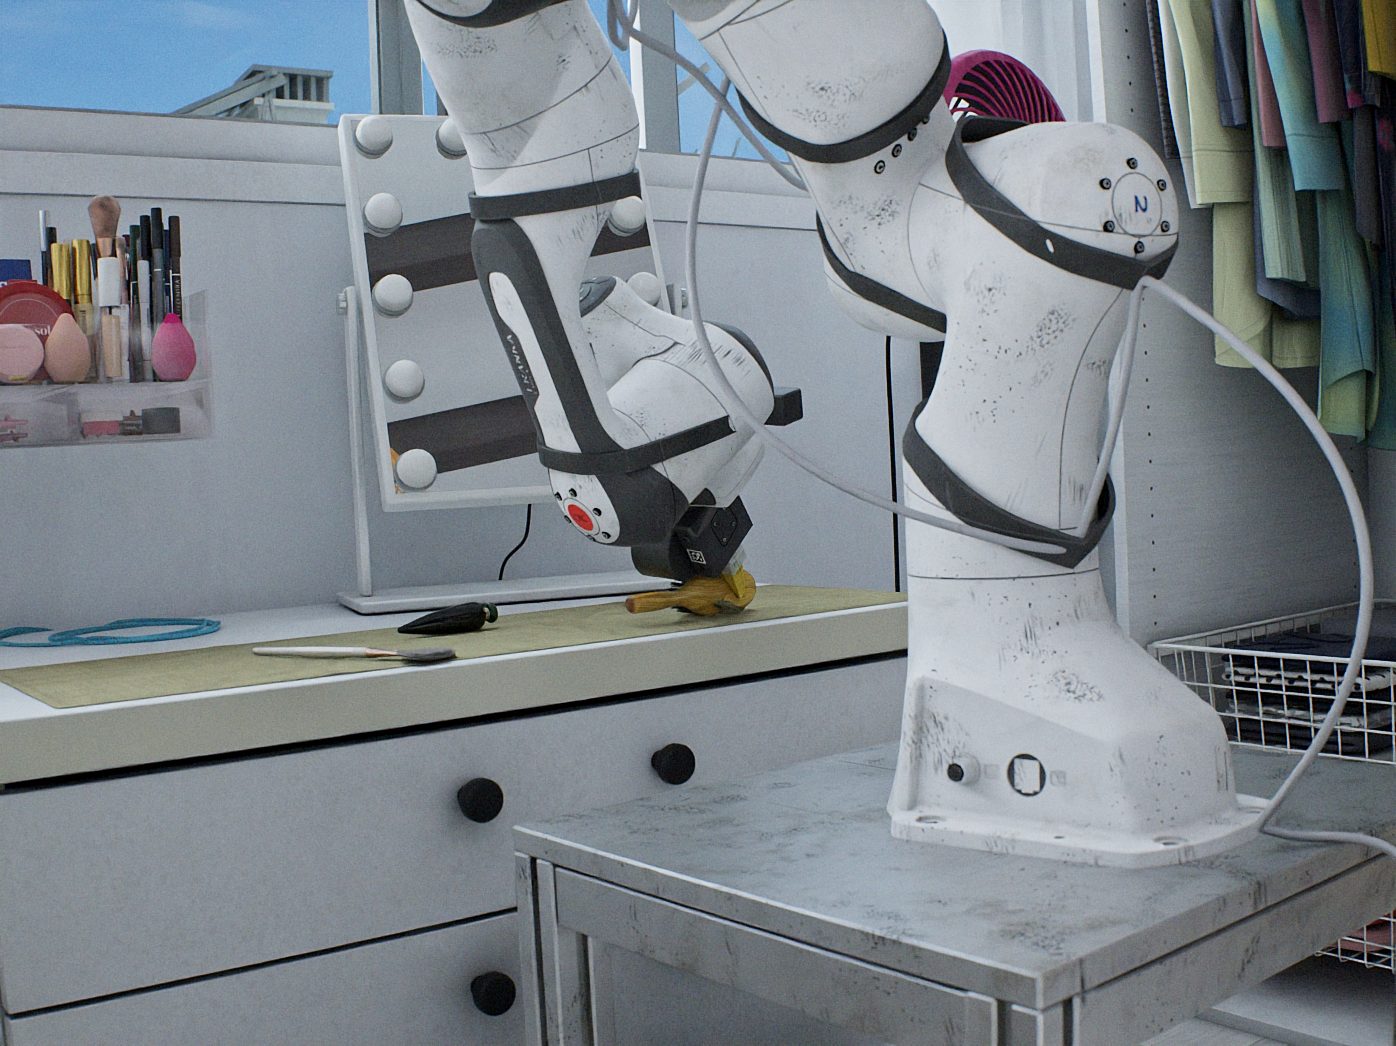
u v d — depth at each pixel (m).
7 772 0.877
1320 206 1.639
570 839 0.868
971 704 0.826
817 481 1.990
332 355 1.602
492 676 1.068
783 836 0.851
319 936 1.000
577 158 0.935
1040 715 0.798
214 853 0.958
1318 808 0.832
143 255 1.301
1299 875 0.730
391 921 1.031
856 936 0.684
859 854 0.804
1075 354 0.805
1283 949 0.726
